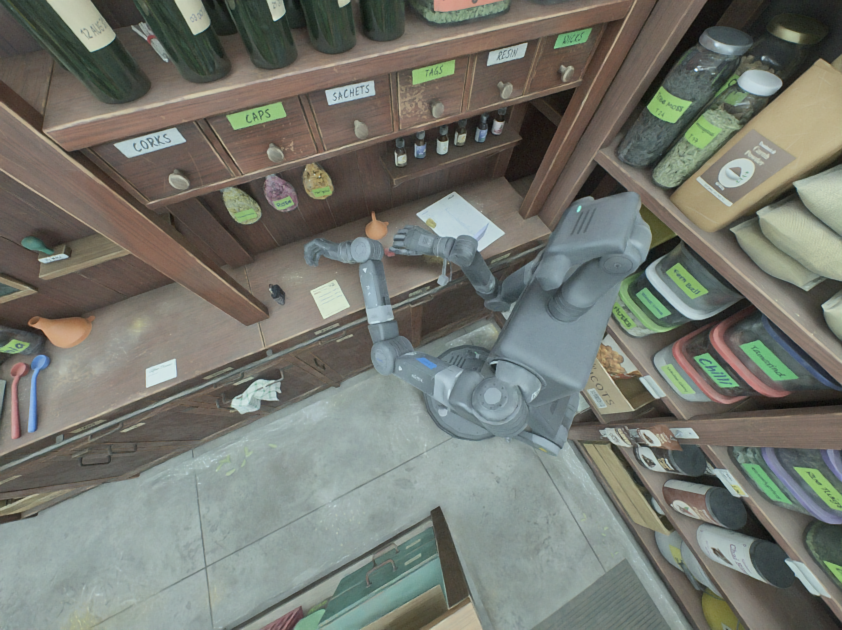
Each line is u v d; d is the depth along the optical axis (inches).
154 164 17.08
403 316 46.46
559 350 19.14
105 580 50.44
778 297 22.09
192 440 52.52
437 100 21.40
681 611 48.99
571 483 57.33
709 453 31.77
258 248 37.63
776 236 20.70
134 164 16.65
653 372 35.14
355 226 40.60
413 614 34.91
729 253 23.93
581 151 31.42
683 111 23.13
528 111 38.39
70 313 33.60
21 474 34.83
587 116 28.34
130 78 13.59
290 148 19.74
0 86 12.13
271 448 59.88
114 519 54.36
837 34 20.75
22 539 52.91
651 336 37.23
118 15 17.38
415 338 59.57
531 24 18.68
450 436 61.06
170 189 18.63
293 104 17.58
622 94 25.54
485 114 31.86
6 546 52.43
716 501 35.91
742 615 36.69
